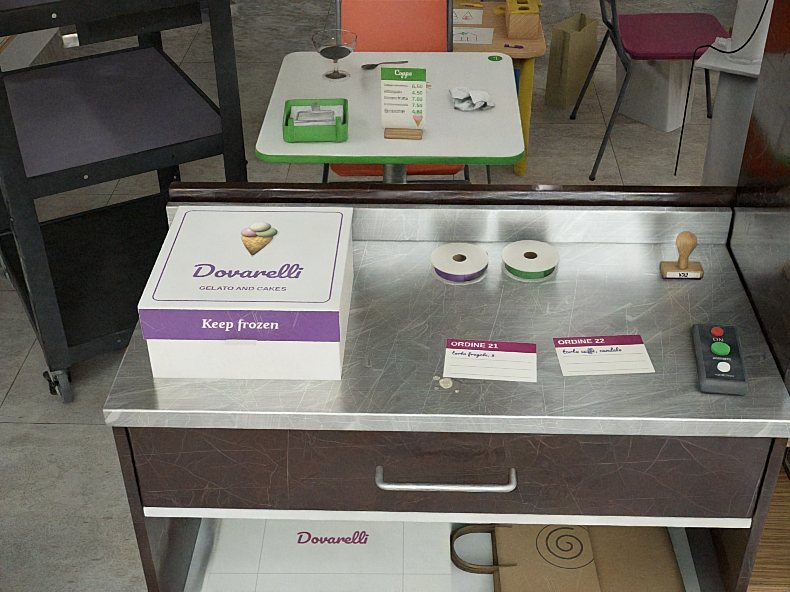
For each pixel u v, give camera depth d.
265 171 3.816
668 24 3.748
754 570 1.673
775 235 1.451
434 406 1.366
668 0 5.278
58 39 4.344
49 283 2.510
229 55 2.436
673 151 3.919
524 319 1.522
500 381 1.407
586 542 1.795
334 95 2.552
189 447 1.420
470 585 1.754
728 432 1.352
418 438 1.396
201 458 1.431
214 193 1.692
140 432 1.407
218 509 1.493
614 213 1.659
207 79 4.510
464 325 1.511
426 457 1.415
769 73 1.486
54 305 2.547
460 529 1.817
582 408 1.360
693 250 1.671
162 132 2.566
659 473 1.418
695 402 1.368
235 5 2.442
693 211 1.654
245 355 1.393
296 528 1.816
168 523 1.645
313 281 1.393
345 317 1.477
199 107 2.683
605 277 1.610
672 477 1.421
